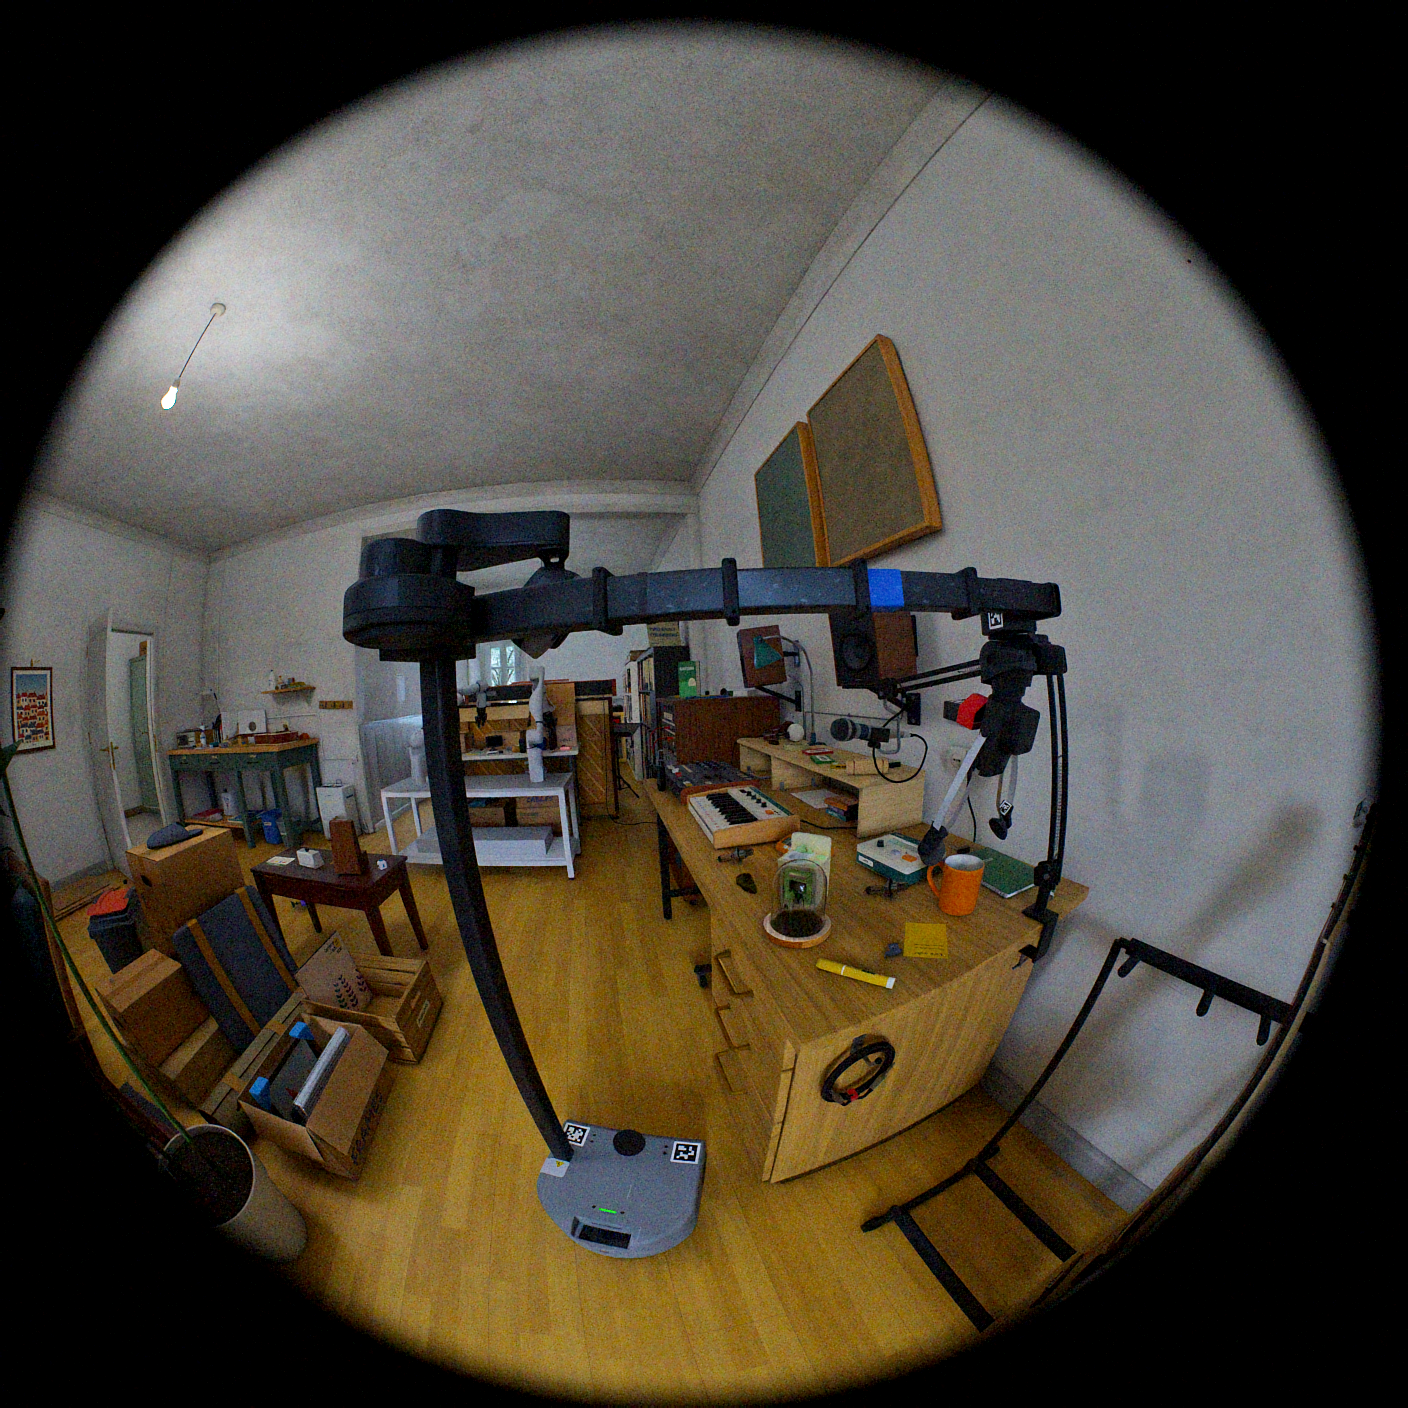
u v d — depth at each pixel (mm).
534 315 1256
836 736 847
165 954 475
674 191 645
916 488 938
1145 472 340
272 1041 574
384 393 1484
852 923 639
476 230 675
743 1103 636
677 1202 427
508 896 2142
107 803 908
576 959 1585
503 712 3369
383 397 1514
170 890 528
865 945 567
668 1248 348
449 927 1735
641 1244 322
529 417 2127
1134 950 337
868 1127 537
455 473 2636
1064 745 491
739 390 2004
